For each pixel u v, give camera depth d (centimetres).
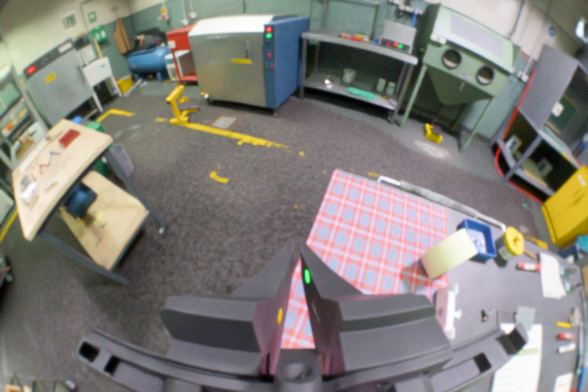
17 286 66.7
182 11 223.1
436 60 141.2
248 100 204.5
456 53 128.6
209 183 154.9
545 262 31.1
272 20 143.8
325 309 6.0
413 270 34.9
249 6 203.9
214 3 206.9
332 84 216.4
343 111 227.7
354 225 40.8
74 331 70.2
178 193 147.8
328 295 6.7
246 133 194.2
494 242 38.2
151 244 120.4
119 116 230.0
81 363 58.3
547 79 90.4
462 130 227.6
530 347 19.3
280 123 205.9
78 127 76.4
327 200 44.3
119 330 81.5
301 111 222.3
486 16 107.2
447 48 127.1
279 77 179.7
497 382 17.3
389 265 35.6
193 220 134.4
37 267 87.0
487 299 29.7
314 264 9.1
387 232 40.0
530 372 15.3
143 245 119.2
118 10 201.0
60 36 126.2
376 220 41.7
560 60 62.9
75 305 81.7
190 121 209.1
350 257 36.7
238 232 131.2
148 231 126.1
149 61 263.3
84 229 94.9
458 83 148.0
